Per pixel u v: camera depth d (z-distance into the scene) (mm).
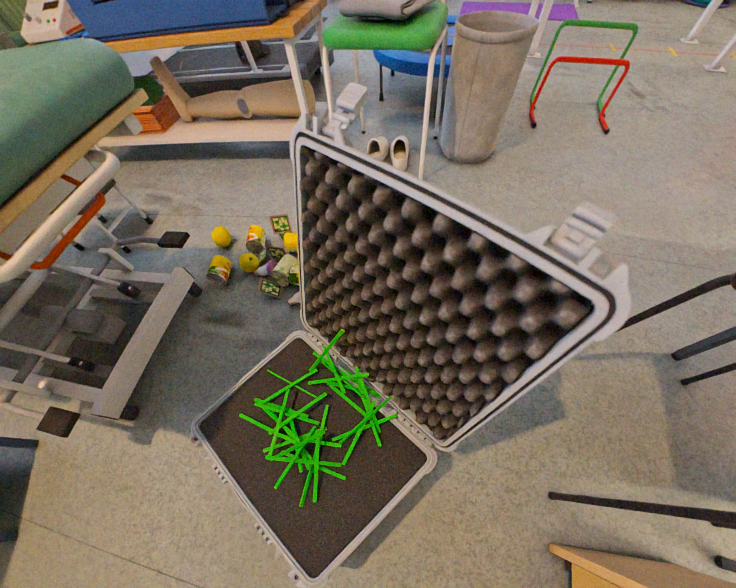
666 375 708
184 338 846
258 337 828
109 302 936
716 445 628
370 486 506
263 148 1284
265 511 497
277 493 508
